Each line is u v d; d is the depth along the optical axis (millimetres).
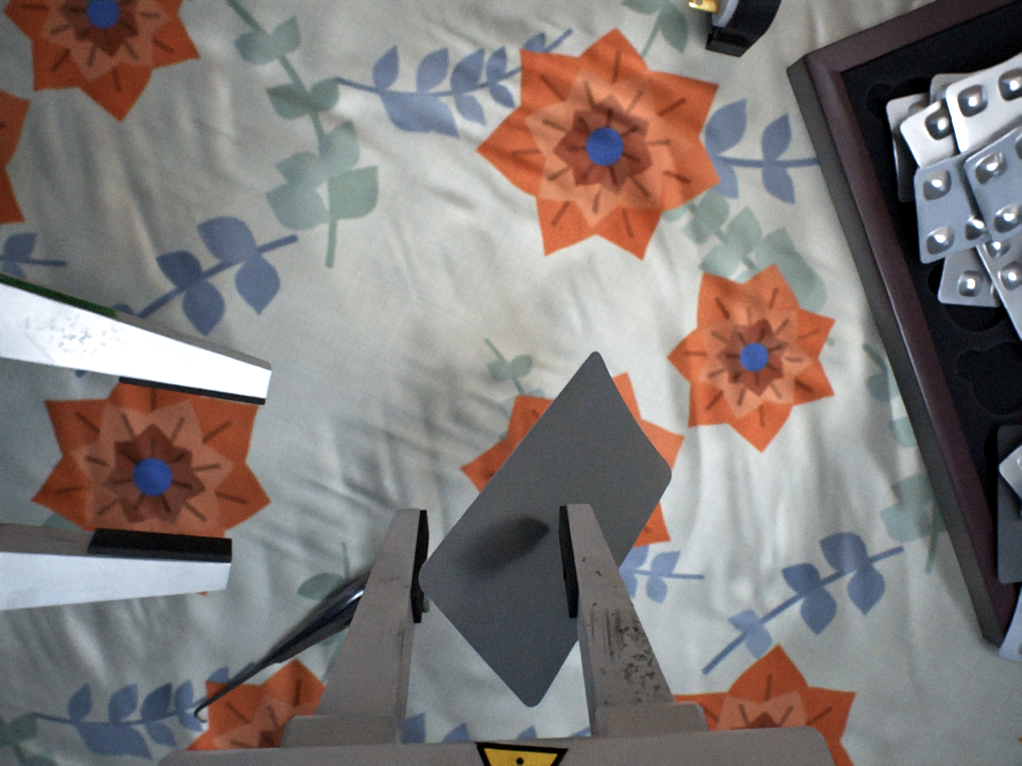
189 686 423
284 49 388
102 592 159
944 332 415
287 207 397
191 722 425
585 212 408
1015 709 461
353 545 420
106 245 393
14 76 381
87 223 391
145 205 392
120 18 381
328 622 404
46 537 160
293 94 391
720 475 430
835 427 432
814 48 407
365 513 419
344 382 410
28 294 140
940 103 375
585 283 413
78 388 400
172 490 410
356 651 155
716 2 369
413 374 412
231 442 409
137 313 398
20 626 412
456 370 413
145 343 152
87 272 394
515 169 403
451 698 434
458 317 410
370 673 150
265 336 404
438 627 429
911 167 397
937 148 379
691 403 424
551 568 205
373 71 393
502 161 402
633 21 399
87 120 386
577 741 116
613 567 179
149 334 152
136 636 418
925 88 407
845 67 386
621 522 228
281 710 428
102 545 159
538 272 410
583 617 165
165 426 406
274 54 388
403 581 174
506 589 193
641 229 412
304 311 404
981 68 400
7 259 390
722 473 430
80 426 403
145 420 405
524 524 200
